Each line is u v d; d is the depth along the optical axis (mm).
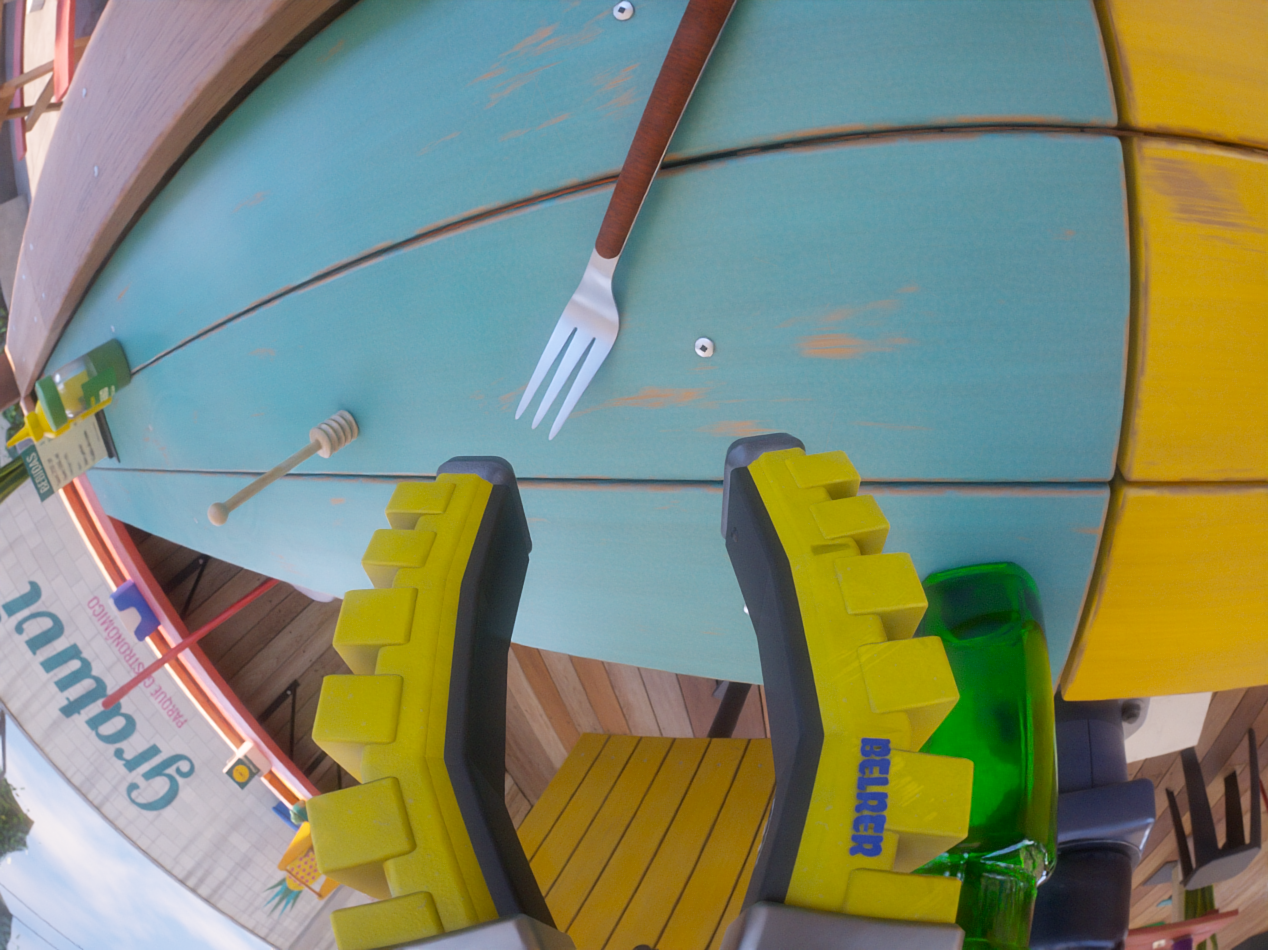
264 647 1772
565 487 287
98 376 454
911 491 213
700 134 179
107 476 805
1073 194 135
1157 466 159
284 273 298
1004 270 159
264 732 1373
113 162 253
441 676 66
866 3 133
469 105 204
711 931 793
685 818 1077
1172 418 149
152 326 418
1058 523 190
